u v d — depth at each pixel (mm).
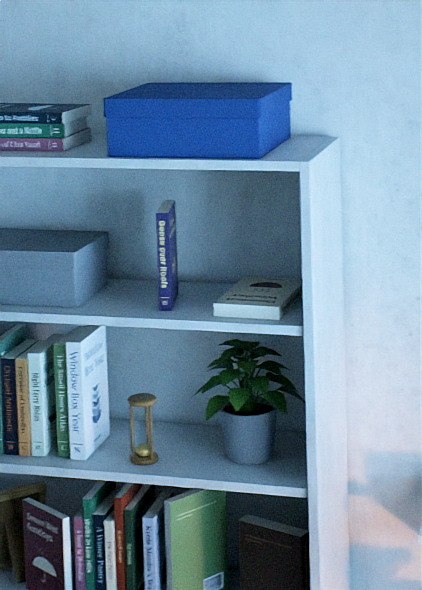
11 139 2623
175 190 2763
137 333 2828
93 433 2681
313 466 2458
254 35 2708
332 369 2600
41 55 2843
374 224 2691
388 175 2670
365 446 2757
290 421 2759
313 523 2473
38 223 2858
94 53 2809
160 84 2706
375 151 2671
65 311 2586
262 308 2486
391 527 2765
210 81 2747
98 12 2794
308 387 2441
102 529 2656
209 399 2577
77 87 2829
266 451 2596
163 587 2686
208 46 2738
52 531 2687
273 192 2705
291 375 2746
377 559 2782
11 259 2628
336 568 2640
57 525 2672
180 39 2753
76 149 2614
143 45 2777
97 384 2701
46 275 2616
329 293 2569
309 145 2569
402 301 2696
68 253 2592
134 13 2773
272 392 2575
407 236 2676
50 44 2834
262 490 2499
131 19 2776
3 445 2686
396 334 2708
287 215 2703
